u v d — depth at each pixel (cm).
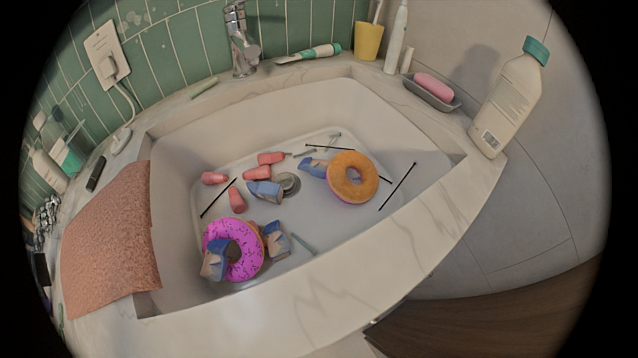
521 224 19.7
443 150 23.4
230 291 23.7
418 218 14.2
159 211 20.6
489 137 17.7
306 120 40.3
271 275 25.8
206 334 8.4
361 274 11.8
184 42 21.8
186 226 26.5
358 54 35.9
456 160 21.7
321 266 12.1
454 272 43.0
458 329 26.6
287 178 34.0
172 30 17.9
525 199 18.3
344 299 10.8
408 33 28.2
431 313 46.2
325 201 33.5
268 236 27.3
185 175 31.9
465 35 17.1
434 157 25.6
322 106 39.5
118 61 13.7
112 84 15.9
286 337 9.1
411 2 21.4
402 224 13.9
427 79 24.8
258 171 33.6
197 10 17.6
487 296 28.4
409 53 28.1
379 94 31.0
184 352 7.0
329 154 39.9
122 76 16.7
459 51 20.6
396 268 11.9
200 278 22.5
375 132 36.4
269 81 29.1
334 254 12.6
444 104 22.6
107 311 6.1
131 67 17.4
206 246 22.9
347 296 10.9
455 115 25.3
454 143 21.0
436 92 23.9
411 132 28.3
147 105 26.4
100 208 11.8
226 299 10.3
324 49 33.3
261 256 23.7
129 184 14.0
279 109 35.0
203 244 23.1
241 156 38.2
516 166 19.3
